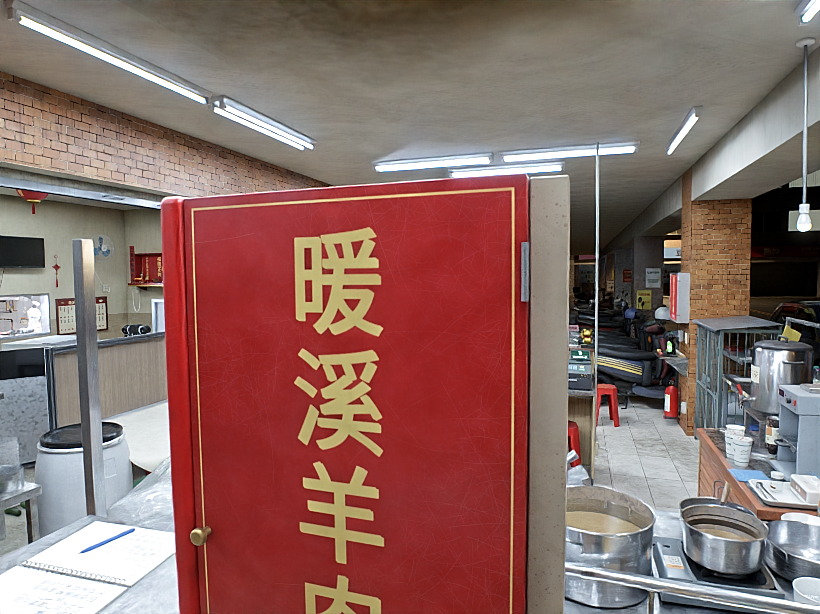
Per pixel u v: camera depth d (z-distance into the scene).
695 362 5.640
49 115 3.029
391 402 0.583
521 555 0.544
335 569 0.620
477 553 0.560
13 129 2.828
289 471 0.633
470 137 4.355
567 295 0.535
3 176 2.952
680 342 6.134
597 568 1.501
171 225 0.664
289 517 0.637
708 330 5.060
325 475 0.617
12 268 6.954
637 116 3.770
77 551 1.155
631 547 1.535
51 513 2.701
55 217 7.546
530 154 4.850
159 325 7.582
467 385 0.554
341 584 0.618
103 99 3.264
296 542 0.636
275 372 0.631
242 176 4.839
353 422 0.600
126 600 0.986
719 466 2.670
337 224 0.593
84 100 3.250
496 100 3.416
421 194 0.558
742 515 1.678
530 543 0.561
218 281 0.651
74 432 2.940
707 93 3.266
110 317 8.493
